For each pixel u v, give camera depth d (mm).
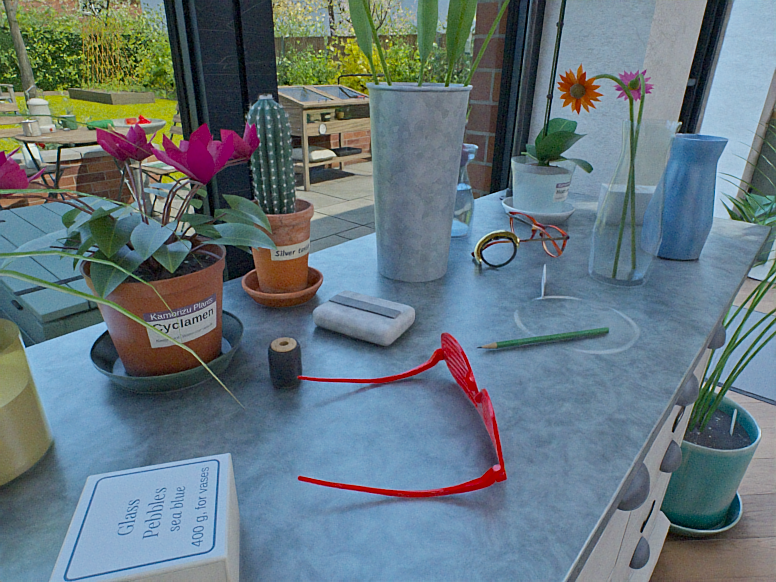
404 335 519
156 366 423
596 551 548
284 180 535
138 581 221
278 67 14274
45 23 27426
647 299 611
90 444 365
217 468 279
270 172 528
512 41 1125
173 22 571
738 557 1278
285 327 530
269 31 624
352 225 3797
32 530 298
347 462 354
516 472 348
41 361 463
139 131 481
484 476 322
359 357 479
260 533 299
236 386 433
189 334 421
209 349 447
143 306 392
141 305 391
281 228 537
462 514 315
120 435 374
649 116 1154
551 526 308
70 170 3810
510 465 354
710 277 679
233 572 248
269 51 631
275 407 408
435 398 423
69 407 403
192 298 409
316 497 325
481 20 1202
